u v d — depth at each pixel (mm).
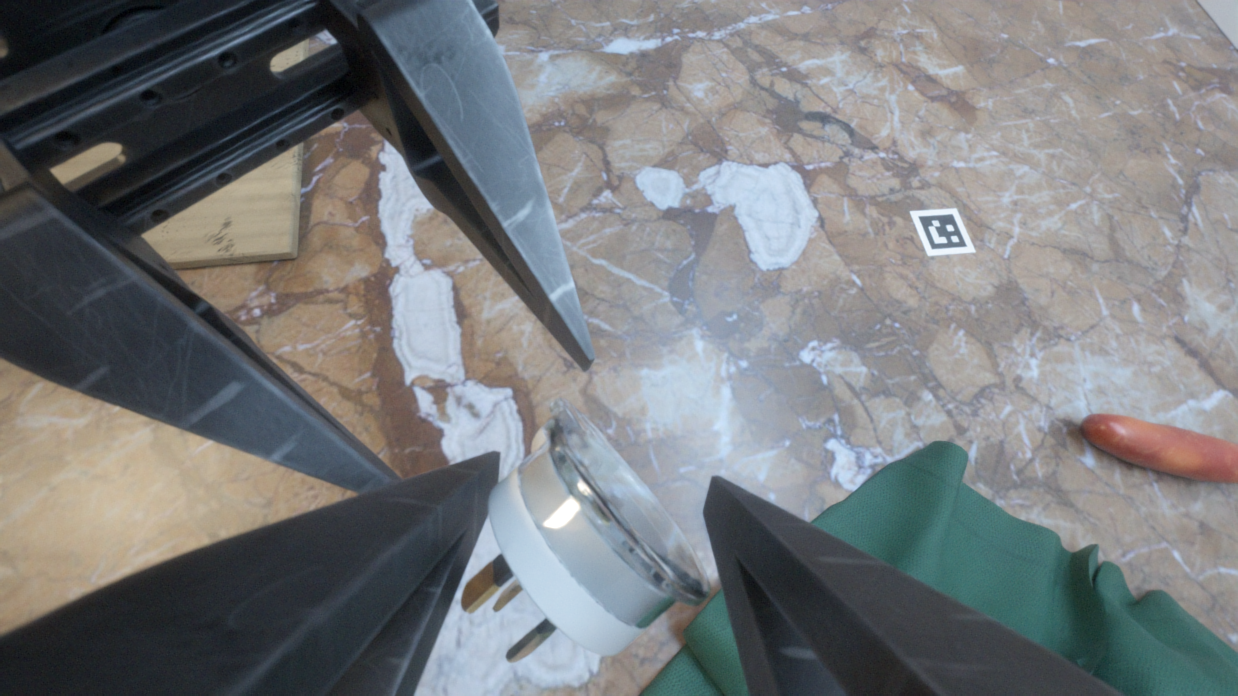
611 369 326
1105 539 314
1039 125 444
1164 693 236
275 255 326
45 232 72
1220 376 366
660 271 356
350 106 128
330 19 105
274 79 131
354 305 326
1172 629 278
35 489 272
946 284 373
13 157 80
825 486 311
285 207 335
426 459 296
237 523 275
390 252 342
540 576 81
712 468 309
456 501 80
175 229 323
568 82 412
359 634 54
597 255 356
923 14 485
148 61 92
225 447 288
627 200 375
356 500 71
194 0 95
